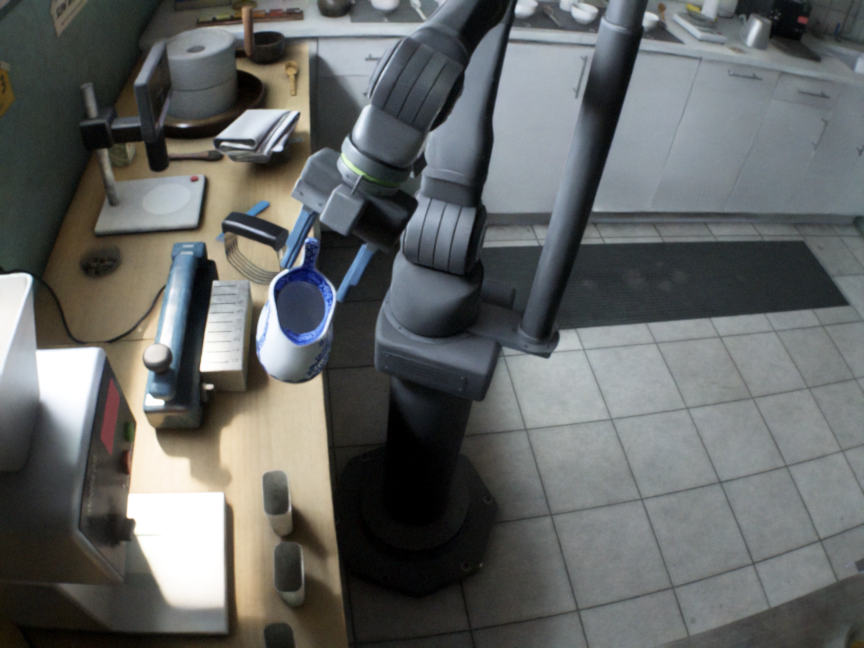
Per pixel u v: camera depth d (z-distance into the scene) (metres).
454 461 1.373
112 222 1.148
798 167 2.560
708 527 1.729
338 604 0.726
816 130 2.408
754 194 2.649
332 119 2.087
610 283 2.444
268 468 0.851
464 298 0.994
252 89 1.565
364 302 2.265
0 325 0.465
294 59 1.748
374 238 0.595
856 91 2.264
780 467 1.890
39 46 1.001
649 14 2.101
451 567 1.564
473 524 1.656
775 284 2.551
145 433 0.865
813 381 2.171
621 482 1.830
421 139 0.550
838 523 1.735
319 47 1.883
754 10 2.343
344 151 0.563
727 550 1.674
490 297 1.121
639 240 2.663
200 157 1.337
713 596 1.570
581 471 1.850
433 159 0.876
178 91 1.372
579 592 1.577
